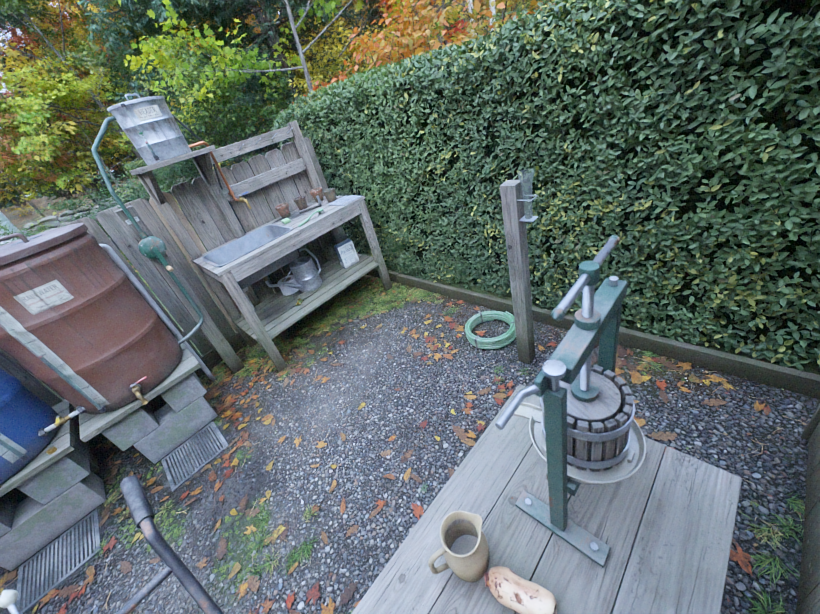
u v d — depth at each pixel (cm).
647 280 164.6
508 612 69.3
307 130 298.2
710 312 159.0
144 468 199.2
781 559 102.8
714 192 135.4
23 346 155.0
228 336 272.0
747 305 148.0
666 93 130.9
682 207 149.7
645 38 124.9
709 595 64.6
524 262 156.2
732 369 151.6
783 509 111.5
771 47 113.5
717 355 152.7
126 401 181.3
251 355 268.7
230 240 257.7
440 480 147.6
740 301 148.7
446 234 251.3
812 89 108.7
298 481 165.0
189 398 205.6
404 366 214.1
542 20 146.4
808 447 121.6
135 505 65.6
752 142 120.8
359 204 257.9
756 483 119.1
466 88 182.9
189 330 251.0
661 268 165.2
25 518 166.7
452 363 204.9
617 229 162.6
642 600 66.1
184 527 160.8
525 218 144.0
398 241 291.1
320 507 151.8
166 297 236.3
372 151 252.3
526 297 165.8
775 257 131.1
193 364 200.7
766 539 106.5
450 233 251.5
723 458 126.9
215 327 236.8
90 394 172.8
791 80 110.5
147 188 209.7
